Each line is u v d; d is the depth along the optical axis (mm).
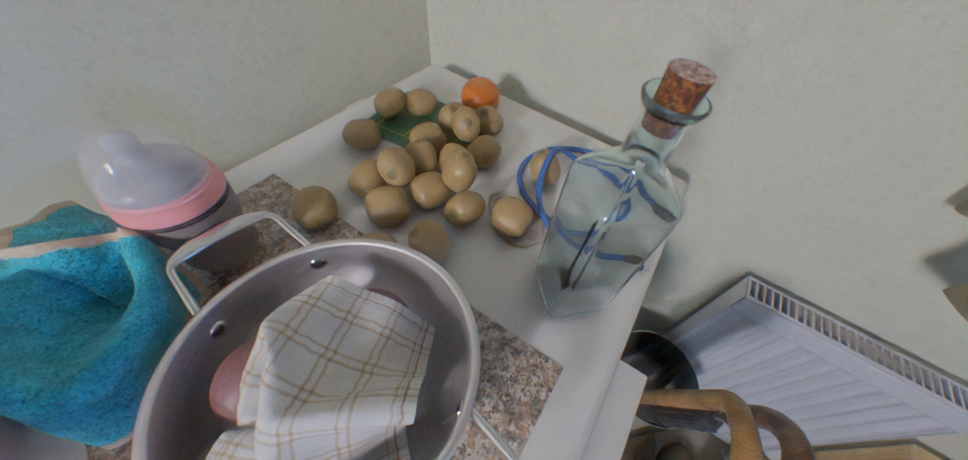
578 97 595
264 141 503
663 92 177
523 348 323
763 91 446
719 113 491
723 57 446
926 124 384
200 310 242
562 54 560
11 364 194
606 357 329
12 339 204
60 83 312
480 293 354
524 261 386
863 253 509
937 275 475
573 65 562
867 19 357
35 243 236
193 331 235
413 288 323
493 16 583
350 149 463
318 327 235
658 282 791
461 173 372
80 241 241
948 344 528
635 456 945
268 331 211
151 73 362
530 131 543
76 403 203
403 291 325
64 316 235
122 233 243
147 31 344
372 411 201
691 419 461
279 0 430
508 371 308
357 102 564
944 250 452
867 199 462
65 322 234
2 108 292
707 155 540
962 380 553
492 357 314
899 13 343
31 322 217
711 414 441
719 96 477
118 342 218
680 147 555
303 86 512
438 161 468
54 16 292
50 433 204
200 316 239
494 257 384
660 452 1018
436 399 278
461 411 225
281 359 205
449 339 302
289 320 225
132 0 325
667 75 172
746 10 404
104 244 252
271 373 198
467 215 371
